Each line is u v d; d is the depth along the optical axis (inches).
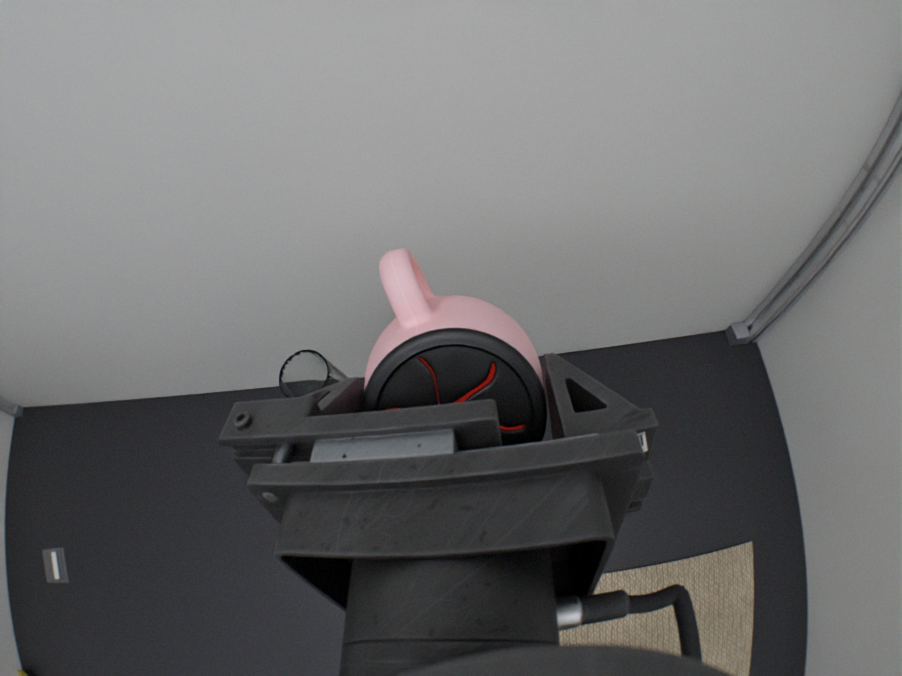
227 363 20.22
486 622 2.86
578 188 11.66
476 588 3.10
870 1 3.26
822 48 5.70
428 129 9.52
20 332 14.50
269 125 8.71
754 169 10.50
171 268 12.87
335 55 7.34
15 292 11.63
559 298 17.33
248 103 8.00
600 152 10.38
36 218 8.79
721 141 9.65
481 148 10.20
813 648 11.39
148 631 16.58
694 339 21.90
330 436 4.41
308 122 8.86
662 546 17.17
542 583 3.45
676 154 10.30
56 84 5.34
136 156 8.38
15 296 11.87
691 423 19.77
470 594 3.05
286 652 16.39
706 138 9.62
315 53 7.21
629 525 17.95
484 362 5.76
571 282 16.29
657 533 17.52
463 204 12.06
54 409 24.77
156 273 12.95
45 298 12.64
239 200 10.75
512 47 7.53
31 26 3.44
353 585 3.57
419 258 14.23
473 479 3.72
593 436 3.75
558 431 5.56
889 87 5.57
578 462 3.57
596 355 22.23
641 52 7.41
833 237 12.23
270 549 19.13
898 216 8.44
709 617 14.74
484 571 3.24
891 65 4.76
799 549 15.21
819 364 15.30
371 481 3.80
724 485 17.95
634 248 14.45
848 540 11.56
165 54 6.13
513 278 15.77
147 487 21.15
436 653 2.62
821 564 13.28
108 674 14.46
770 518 16.53
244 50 6.72
